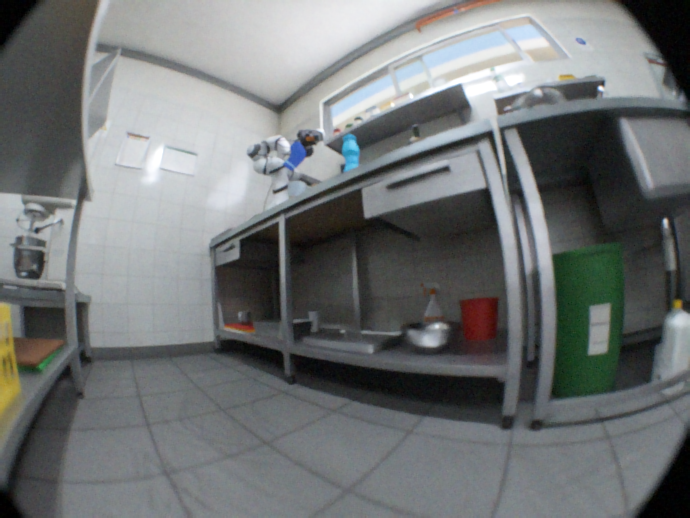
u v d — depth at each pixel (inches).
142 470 12.61
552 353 16.15
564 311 20.30
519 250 38.70
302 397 36.45
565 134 18.13
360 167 33.03
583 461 7.41
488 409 23.85
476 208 30.37
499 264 41.55
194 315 66.41
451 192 25.36
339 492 14.24
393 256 58.83
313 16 52.07
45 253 25.01
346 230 65.74
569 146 20.10
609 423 8.98
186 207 67.66
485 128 20.93
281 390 39.67
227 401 33.34
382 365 30.06
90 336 41.42
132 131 52.45
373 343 36.62
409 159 30.33
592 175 21.87
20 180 13.06
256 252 62.76
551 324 16.67
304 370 52.42
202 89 71.33
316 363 58.37
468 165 23.82
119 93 46.20
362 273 64.88
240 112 85.13
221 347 71.41
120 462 12.28
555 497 6.04
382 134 60.70
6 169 9.02
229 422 26.39
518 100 20.08
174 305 62.06
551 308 16.85
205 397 33.91
